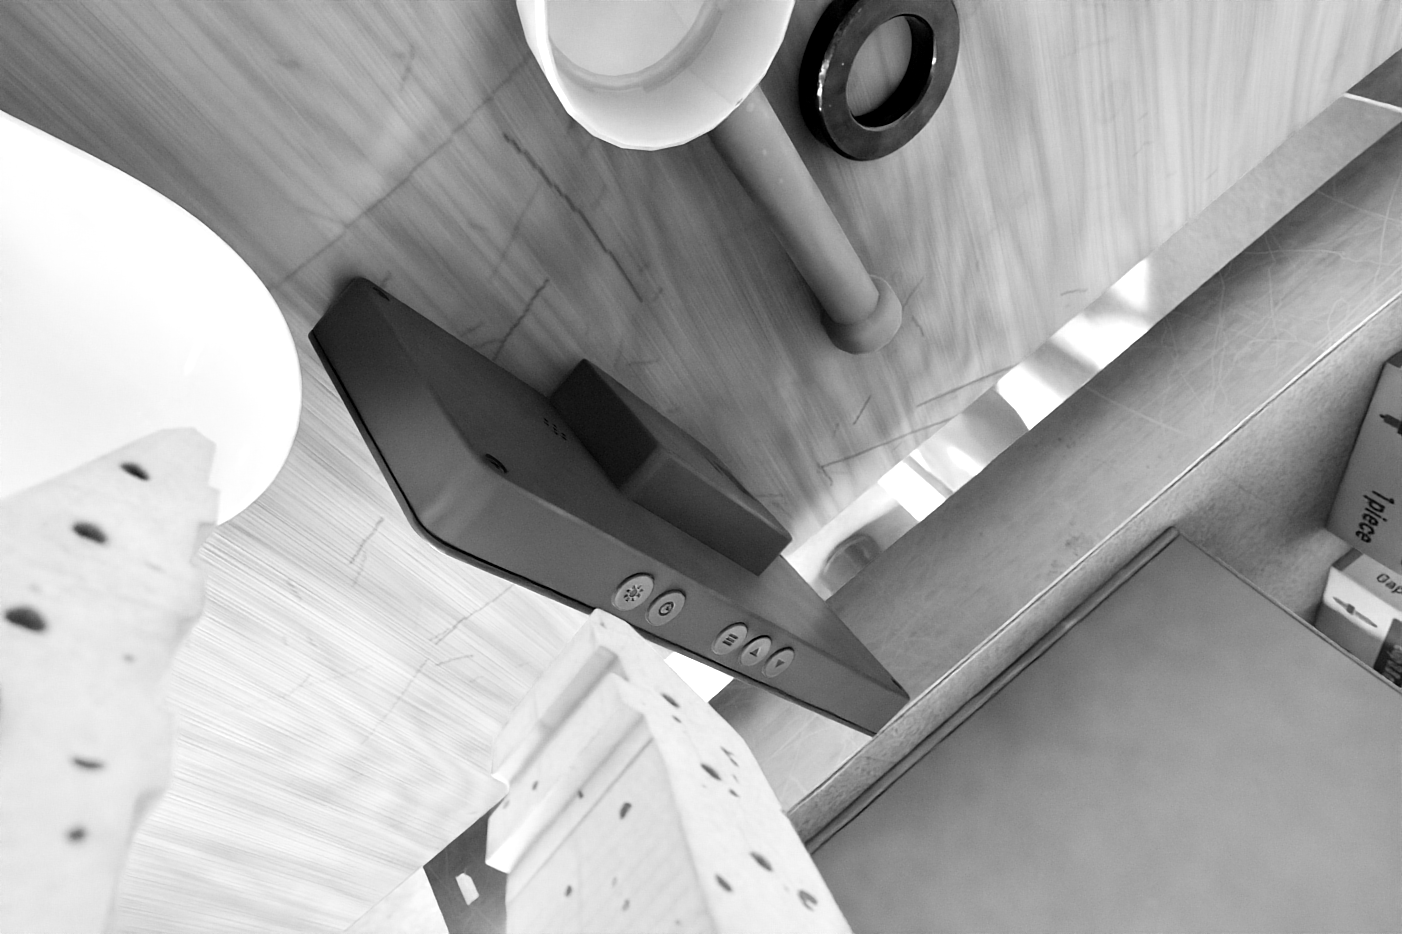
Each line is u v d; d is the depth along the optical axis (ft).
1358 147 1.412
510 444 0.519
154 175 0.506
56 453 0.503
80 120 0.477
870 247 0.804
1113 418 1.072
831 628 0.819
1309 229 1.101
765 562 0.752
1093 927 0.907
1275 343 1.046
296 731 0.782
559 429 0.648
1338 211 1.100
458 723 0.880
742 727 1.050
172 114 0.495
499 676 0.872
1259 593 0.996
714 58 0.595
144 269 0.491
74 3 0.452
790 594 0.804
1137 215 0.971
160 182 0.509
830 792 1.010
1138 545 1.055
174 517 0.204
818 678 0.725
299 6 0.496
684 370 0.775
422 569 0.753
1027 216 0.885
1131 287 2.125
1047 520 1.040
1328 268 1.068
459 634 0.815
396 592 0.752
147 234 0.473
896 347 0.896
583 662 0.299
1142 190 0.952
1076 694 1.016
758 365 0.815
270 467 0.520
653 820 0.235
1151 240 1.009
